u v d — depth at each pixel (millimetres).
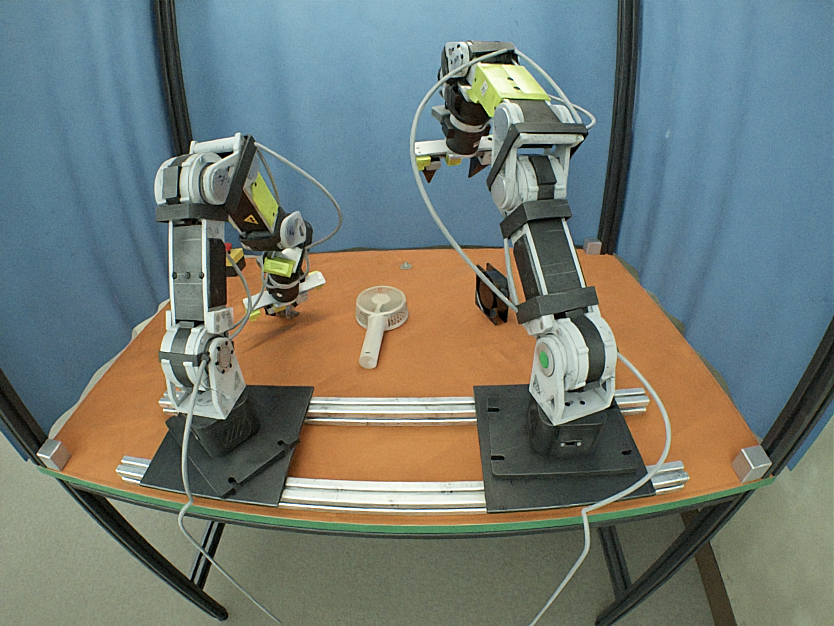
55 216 525
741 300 531
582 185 981
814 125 327
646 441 494
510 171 403
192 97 863
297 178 982
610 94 836
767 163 429
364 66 829
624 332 717
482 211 1032
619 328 729
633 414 536
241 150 433
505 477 427
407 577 1042
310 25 777
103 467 465
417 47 811
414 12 763
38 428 441
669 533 1059
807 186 362
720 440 473
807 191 363
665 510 442
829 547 468
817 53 285
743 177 483
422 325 766
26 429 422
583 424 407
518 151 927
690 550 536
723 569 808
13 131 403
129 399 595
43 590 814
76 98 528
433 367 660
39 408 497
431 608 955
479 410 524
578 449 430
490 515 426
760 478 403
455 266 979
